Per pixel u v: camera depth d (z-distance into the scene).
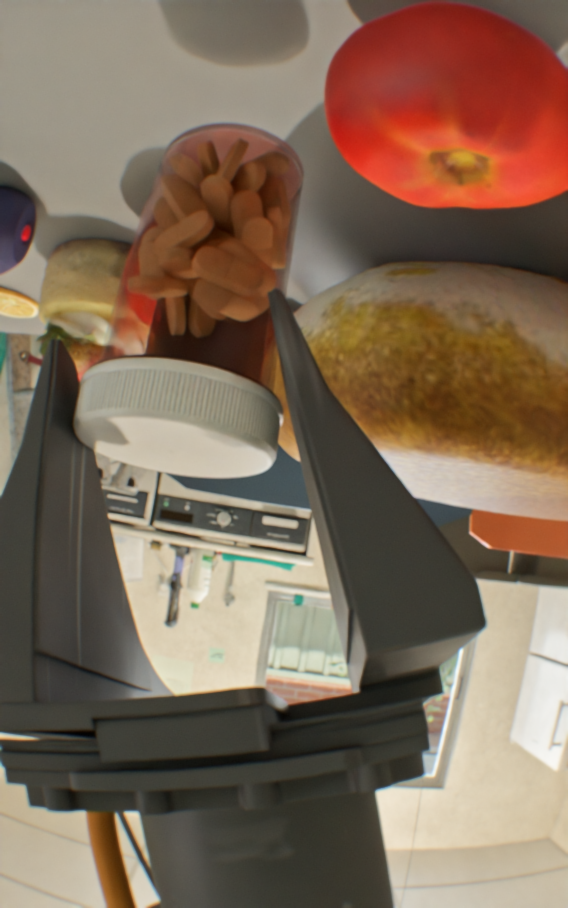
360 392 0.198
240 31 0.129
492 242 0.229
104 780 0.085
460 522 1.235
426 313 0.186
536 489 0.228
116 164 0.209
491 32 0.083
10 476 0.111
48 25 0.117
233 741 0.088
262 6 0.117
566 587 1.134
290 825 0.100
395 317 0.190
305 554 2.440
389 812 2.753
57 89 0.155
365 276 0.212
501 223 0.213
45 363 0.123
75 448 0.130
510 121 0.092
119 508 2.354
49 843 2.110
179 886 0.097
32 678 0.093
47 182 0.222
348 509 0.102
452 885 2.219
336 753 0.085
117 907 0.105
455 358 0.181
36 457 0.112
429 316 0.185
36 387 0.120
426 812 2.754
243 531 2.353
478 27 0.083
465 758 2.803
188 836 0.100
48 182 0.222
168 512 2.355
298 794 0.095
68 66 0.143
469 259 0.249
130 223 0.260
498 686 2.863
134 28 0.126
